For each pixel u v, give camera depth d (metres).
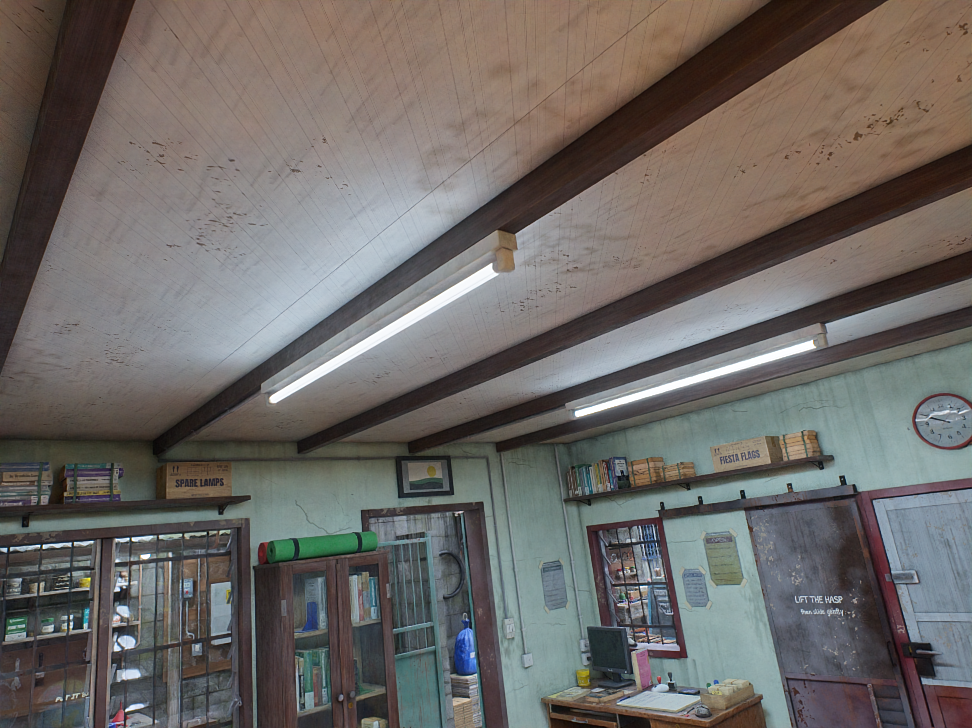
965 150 1.334
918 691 3.207
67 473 2.778
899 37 0.990
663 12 0.885
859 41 0.988
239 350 2.036
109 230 1.260
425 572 6.437
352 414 3.145
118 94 0.914
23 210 1.039
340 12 0.822
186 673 5.276
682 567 4.267
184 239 1.328
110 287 1.501
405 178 1.206
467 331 2.119
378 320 1.619
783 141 1.235
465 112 1.041
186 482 3.053
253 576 3.316
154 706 3.005
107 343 1.844
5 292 1.309
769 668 3.782
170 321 1.741
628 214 1.451
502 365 2.380
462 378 2.556
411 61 0.919
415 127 1.063
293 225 1.324
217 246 1.372
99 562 2.954
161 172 1.100
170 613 4.696
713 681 3.849
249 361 2.156
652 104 1.025
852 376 3.576
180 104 0.948
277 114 0.993
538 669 4.316
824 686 3.509
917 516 3.292
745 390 3.770
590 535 4.871
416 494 4.055
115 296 1.551
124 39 0.823
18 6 0.759
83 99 0.819
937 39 1.005
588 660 4.568
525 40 0.905
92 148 1.020
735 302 2.155
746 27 0.911
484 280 1.347
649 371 2.781
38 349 1.826
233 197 1.200
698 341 2.583
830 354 2.935
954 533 3.168
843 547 3.486
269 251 1.421
